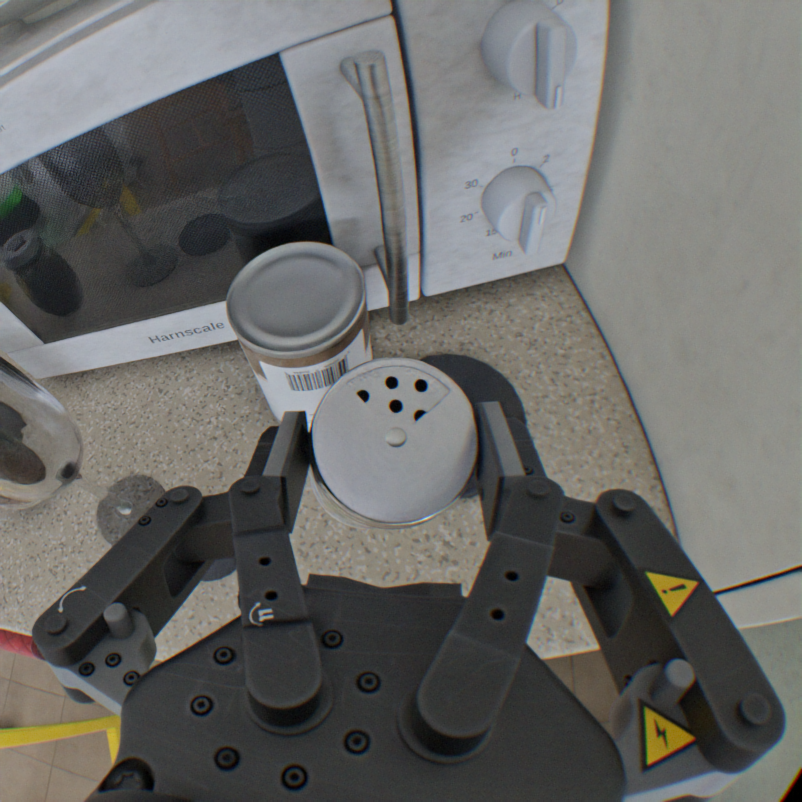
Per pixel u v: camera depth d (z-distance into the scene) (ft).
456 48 0.466
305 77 0.573
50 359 1.319
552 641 0.418
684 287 0.349
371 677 0.174
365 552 0.705
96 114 0.693
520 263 0.721
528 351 0.697
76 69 0.635
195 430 1.079
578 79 0.417
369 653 0.188
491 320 0.782
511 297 0.774
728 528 0.242
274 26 0.525
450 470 0.323
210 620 0.789
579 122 0.465
